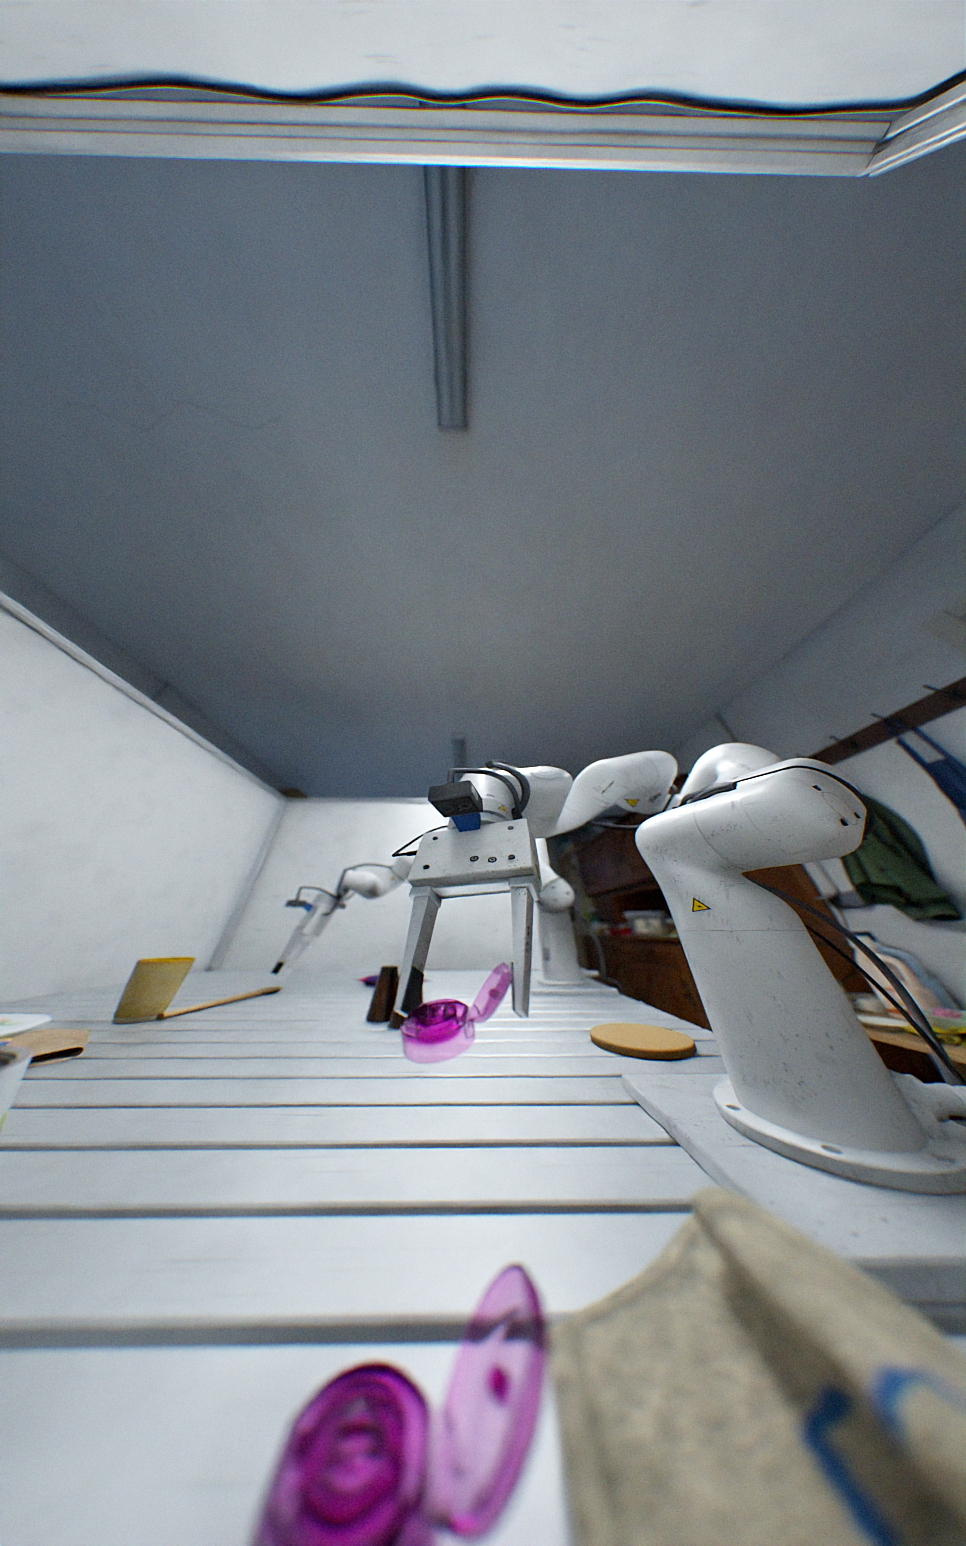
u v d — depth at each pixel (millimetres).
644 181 604
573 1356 99
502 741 2393
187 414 877
